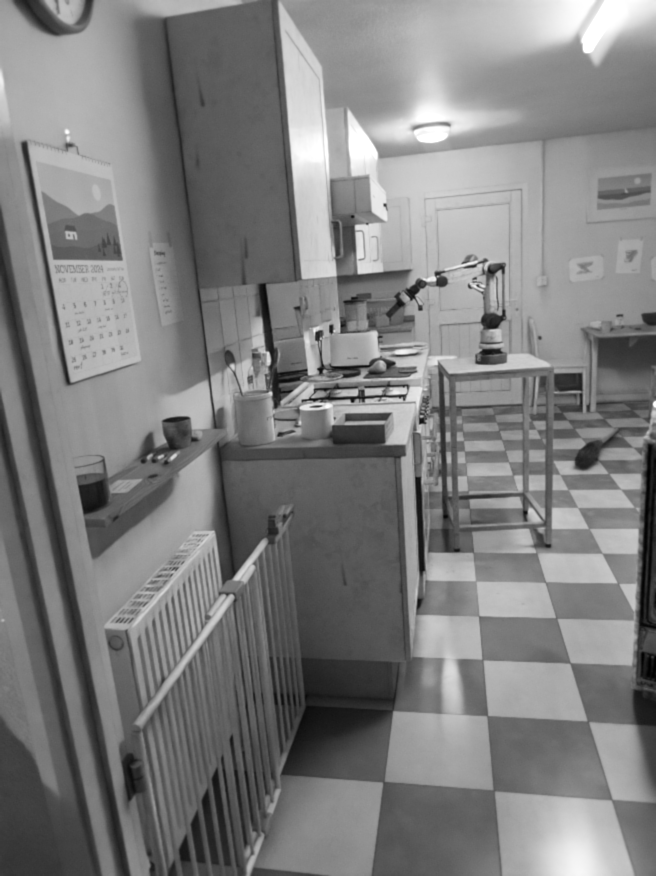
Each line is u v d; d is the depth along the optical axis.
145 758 1.050
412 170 5.954
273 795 1.723
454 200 5.956
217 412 2.010
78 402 1.279
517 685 2.172
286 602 1.926
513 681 2.194
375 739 1.974
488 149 5.792
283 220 1.800
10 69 1.106
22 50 1.139
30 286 0.825
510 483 4.143
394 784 1.796
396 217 5.812
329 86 3.561
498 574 2.952
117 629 1.273
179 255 1.778
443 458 3.563
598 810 1.660
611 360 6.070
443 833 1.628
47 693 0.880
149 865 1.364
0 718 0.924
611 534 3.277
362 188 2.304
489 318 3.106
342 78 3.434
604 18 2.672
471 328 6.246
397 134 4.972
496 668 2.272
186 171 1.814
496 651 2.371
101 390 1.364
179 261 1.777
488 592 2.799
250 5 1.672
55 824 0.937
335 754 1.925
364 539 2.010
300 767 1.885
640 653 2.022
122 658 1.289
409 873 1.528
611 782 1.744
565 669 2.236
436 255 6.112
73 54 1.296
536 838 1.594
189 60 1.735
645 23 2.965
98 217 1.357
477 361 3.175
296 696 2.008
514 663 2.292
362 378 3.143
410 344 4.075
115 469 1.411
